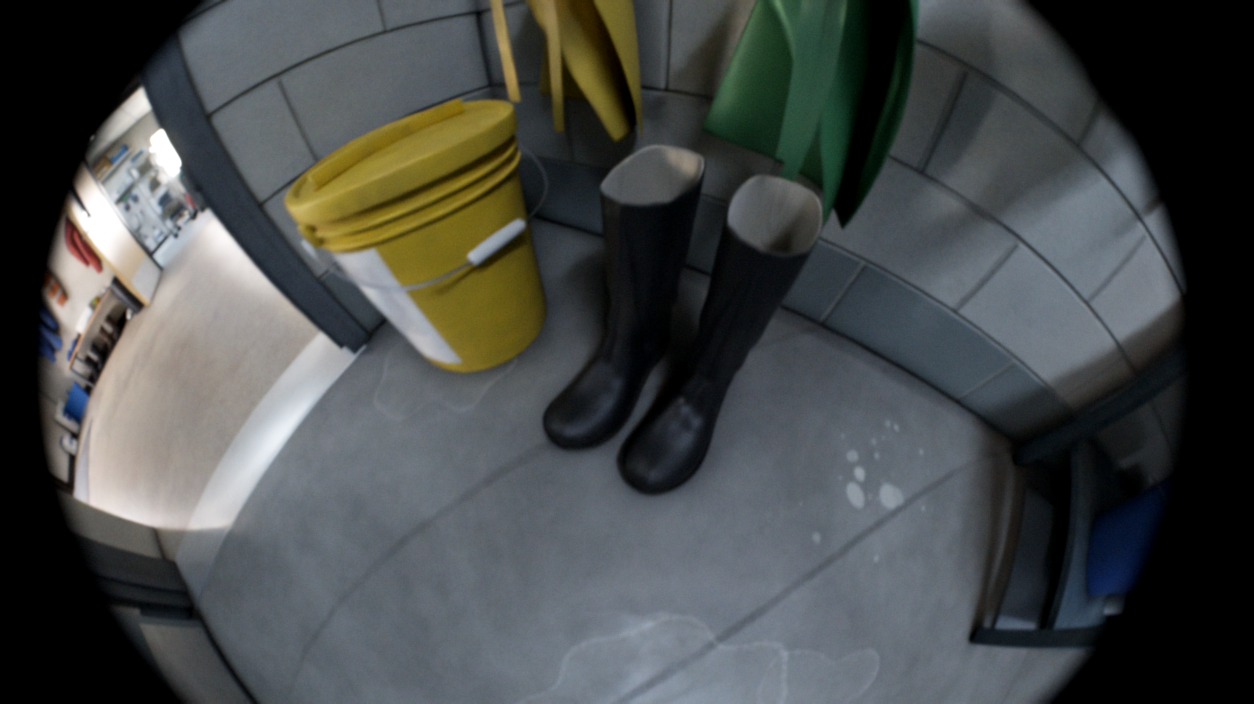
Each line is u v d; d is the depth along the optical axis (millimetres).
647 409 553
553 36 270
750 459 502
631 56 304
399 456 507
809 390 564
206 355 645
